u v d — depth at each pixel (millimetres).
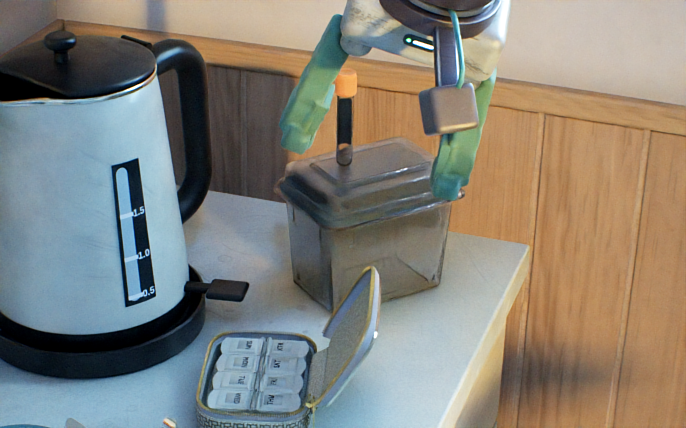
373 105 1414
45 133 1017
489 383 1299
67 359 1074
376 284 1040
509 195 1411
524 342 1483
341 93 1120
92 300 1068
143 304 1088
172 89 1477
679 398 1454
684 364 1434
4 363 1101
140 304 1086
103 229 1050
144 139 1049
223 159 1496
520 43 1345
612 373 1465
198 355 1118
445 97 734
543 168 1386
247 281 1221
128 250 1064
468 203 1429
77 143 1020
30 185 1036
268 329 1154
